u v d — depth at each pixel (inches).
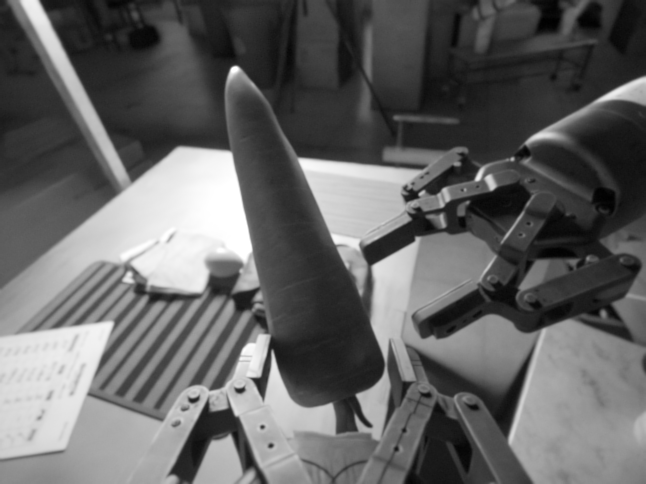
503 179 8.54
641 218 72.07
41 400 21.52
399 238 9.33
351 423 7.70
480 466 5.20
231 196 36.45
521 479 4.78
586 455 22.04
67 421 20.47
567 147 7.83
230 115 9.58
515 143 97.77
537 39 114.79
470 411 5.87
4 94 166.13
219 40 177.95
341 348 7.12
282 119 121.35
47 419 20.65
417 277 65.06
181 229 30.58
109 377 22.33
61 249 32.21
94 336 24.62
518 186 8.57
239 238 31.47
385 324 23.79
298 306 7.38
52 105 149.70
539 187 8.49
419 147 100.15
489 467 4.96
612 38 153.74
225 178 39.14
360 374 7.10
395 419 5.42
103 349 23.89
